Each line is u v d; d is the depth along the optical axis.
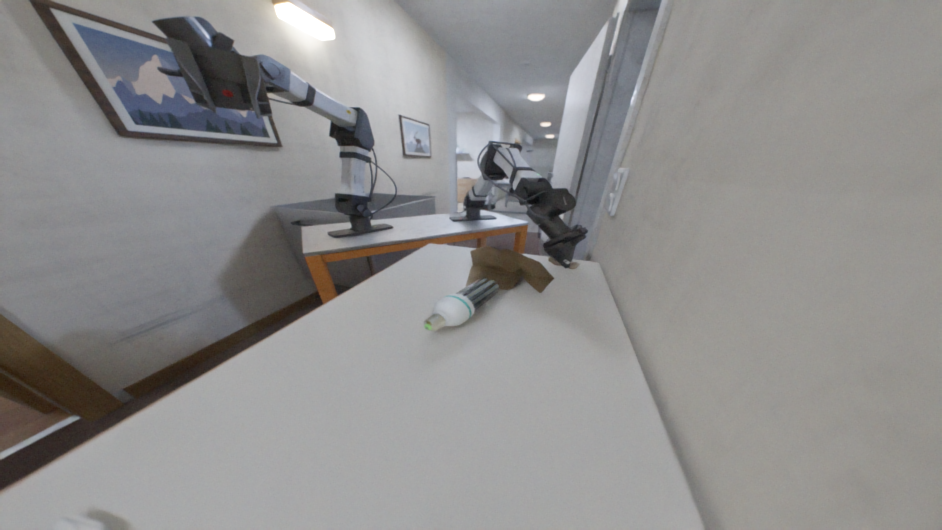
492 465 0.207
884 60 0.134
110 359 0.899
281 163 1.321
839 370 0.126
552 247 0.571
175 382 1.044
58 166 0.736
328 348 0.332
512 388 0.279
